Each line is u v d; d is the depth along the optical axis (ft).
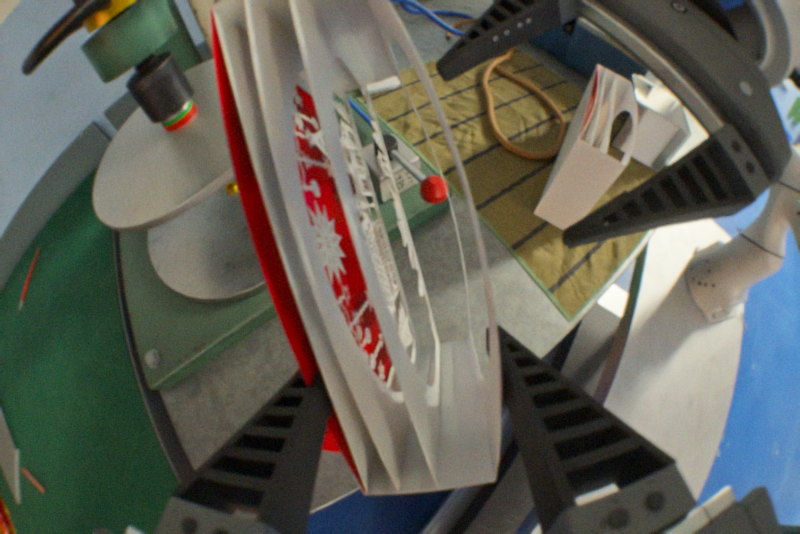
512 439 2.718
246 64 0.254
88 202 1.232
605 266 0.964
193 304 0.856
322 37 0.286
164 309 0.851
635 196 0.247
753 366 2.958
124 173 0.576
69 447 0.671
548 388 0.226
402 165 0.812
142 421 0.777
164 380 0.767
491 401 0.319
